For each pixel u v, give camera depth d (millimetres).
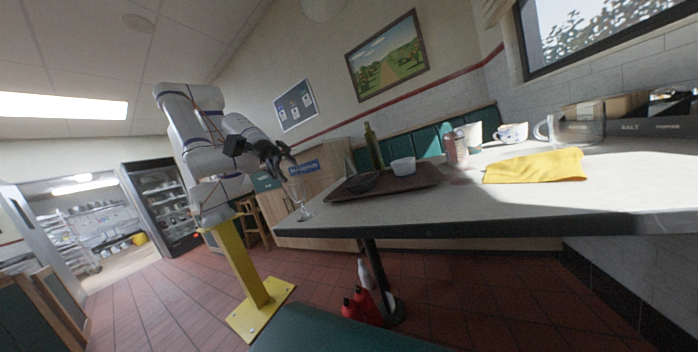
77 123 2034
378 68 1207
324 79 1444
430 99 1119
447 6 931
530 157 297
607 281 490
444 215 259
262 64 1720
